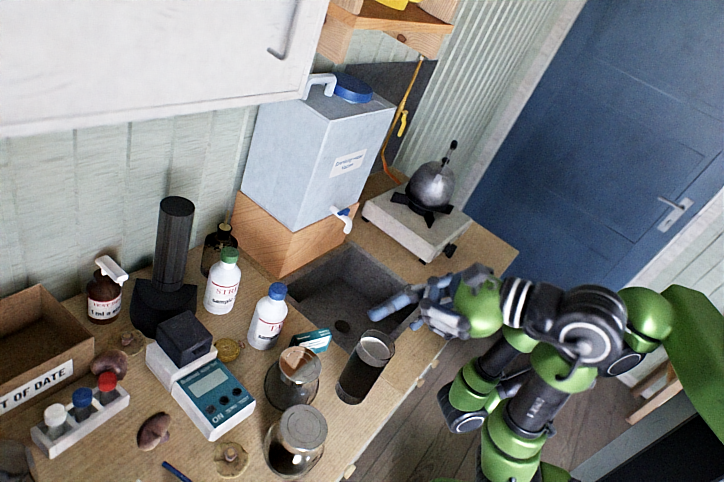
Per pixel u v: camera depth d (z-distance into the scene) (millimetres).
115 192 775
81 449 649
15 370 695
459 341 2442
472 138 2507
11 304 701
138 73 470
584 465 1211
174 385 733
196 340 737
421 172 1313
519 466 622
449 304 894
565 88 2337
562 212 2547
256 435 754
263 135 925
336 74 968
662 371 2479
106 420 689
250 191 1006
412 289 590
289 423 691
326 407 841
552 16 2250
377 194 1527
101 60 432
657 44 2066
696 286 2307
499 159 2640
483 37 1706
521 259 2783
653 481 1017
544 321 506
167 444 695
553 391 554
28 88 396
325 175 934
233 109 881
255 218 1021
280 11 574
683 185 2200
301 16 609
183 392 727
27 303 725
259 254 1057
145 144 765
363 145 992
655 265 2371
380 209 1322
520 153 2574
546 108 2419
